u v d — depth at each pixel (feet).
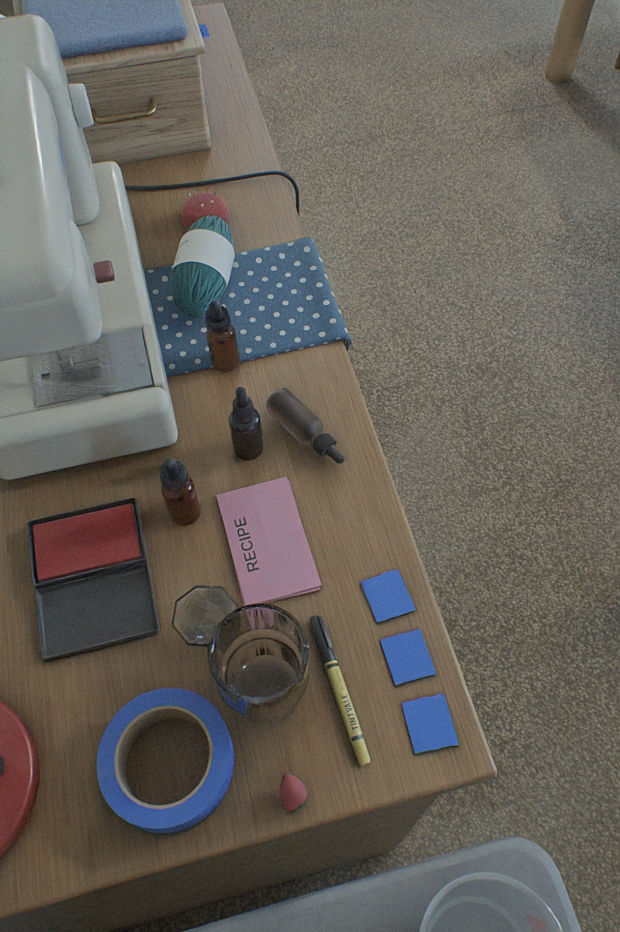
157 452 2.856
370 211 6.949
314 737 2.357
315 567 2.610
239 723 2.380
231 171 3.591
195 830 2.237
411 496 5.542
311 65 7.973
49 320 2.213
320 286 3.221
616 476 5.606
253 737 2.359
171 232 3.404
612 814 4.523
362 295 6.470
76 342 2.313
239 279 3.259
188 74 3.341
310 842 3.032
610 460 5.671
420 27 8.261
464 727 2.368
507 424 5.833
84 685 2.442
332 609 2.554
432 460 5.686
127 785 2.270
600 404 5.912
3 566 2.641
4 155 2.313
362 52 8.067
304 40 8.175
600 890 4.339
